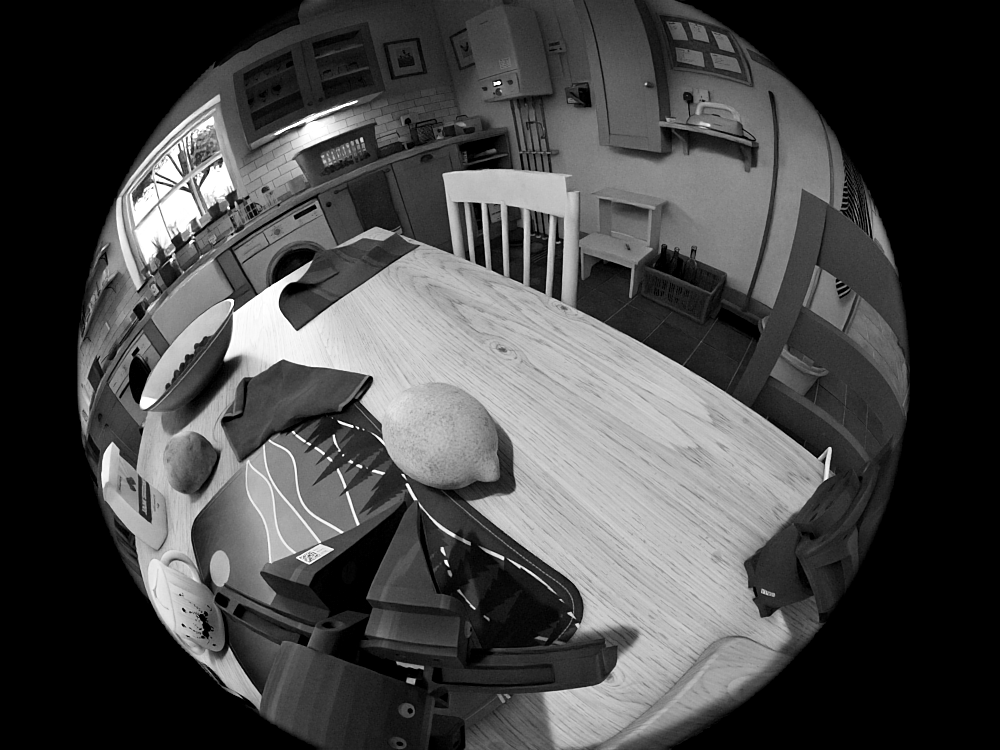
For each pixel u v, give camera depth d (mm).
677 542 165
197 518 224
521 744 82
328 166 1453
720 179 1052
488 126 2022
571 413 258
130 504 147
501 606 160
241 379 401
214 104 872
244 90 811
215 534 210
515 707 108
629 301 1578
